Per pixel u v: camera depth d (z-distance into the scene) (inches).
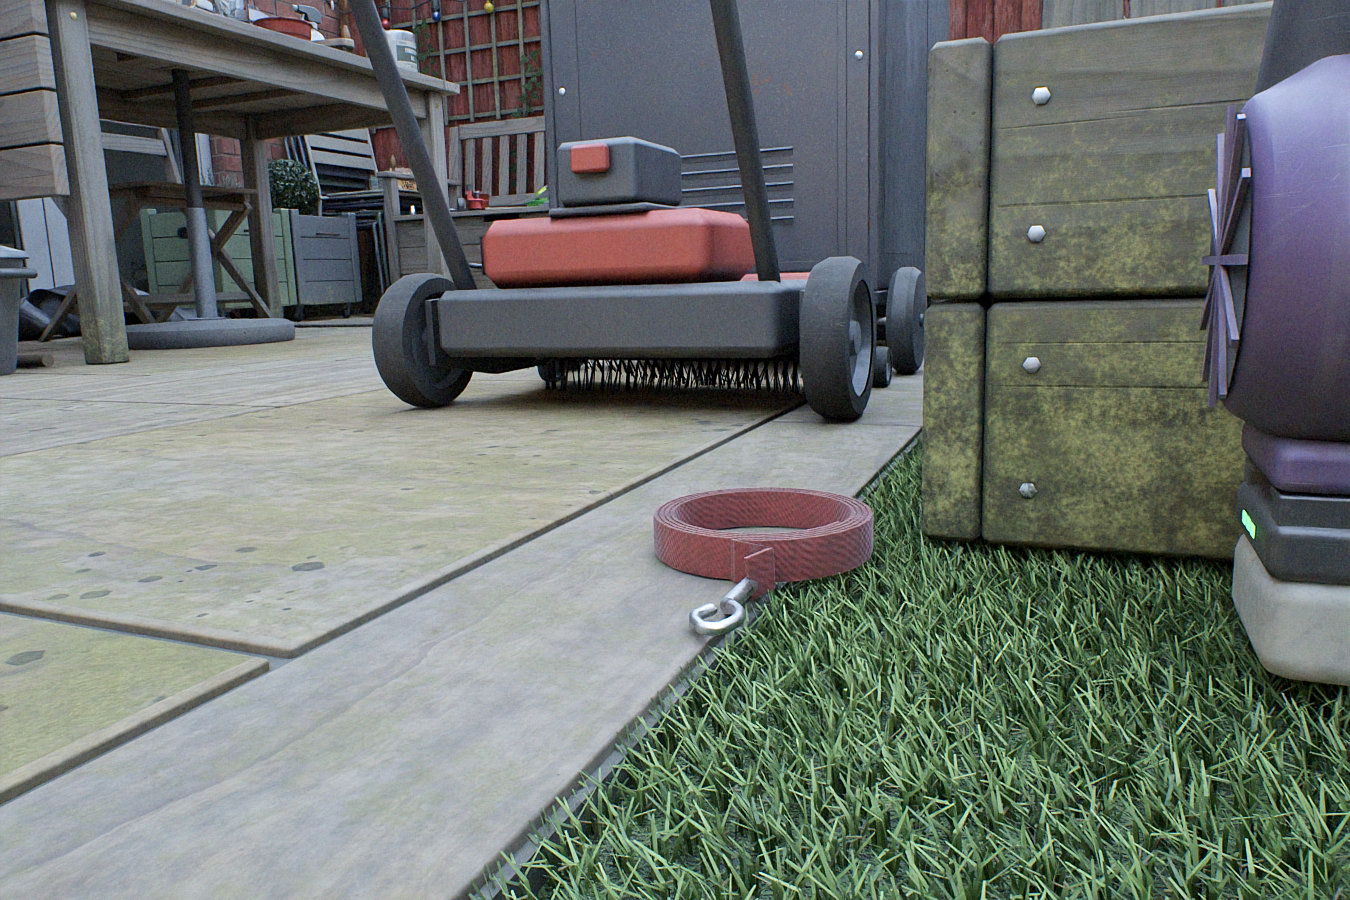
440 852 9.13
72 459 32.05
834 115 47.63
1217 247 12.86
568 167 36.93
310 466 29.37
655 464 27.71
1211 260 13.41
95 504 24.98
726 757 11.24
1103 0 51.57
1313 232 10.43
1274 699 12.42
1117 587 16.57
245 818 9.83
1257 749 10.83
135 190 109.96
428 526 21.40
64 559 19.82
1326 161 10.41
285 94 108.82
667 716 11.87
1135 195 16.47
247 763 10.98
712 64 49.62
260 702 12.60
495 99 183.18
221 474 28.55
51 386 58.98
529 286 38.87
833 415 34.56
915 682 14.02
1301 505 11.67
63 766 11.27
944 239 17.82
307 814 9.87
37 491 26.91
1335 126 10.47
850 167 47.74
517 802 9.97
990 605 16.01
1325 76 10.98
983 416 18.51
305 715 12.17
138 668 13.79
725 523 20.40
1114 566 18.11
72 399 51.08
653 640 14.32
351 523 22.07
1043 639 15.48
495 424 36.91
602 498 23.98
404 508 23.39
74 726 12.09
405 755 11.05
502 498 24.14
